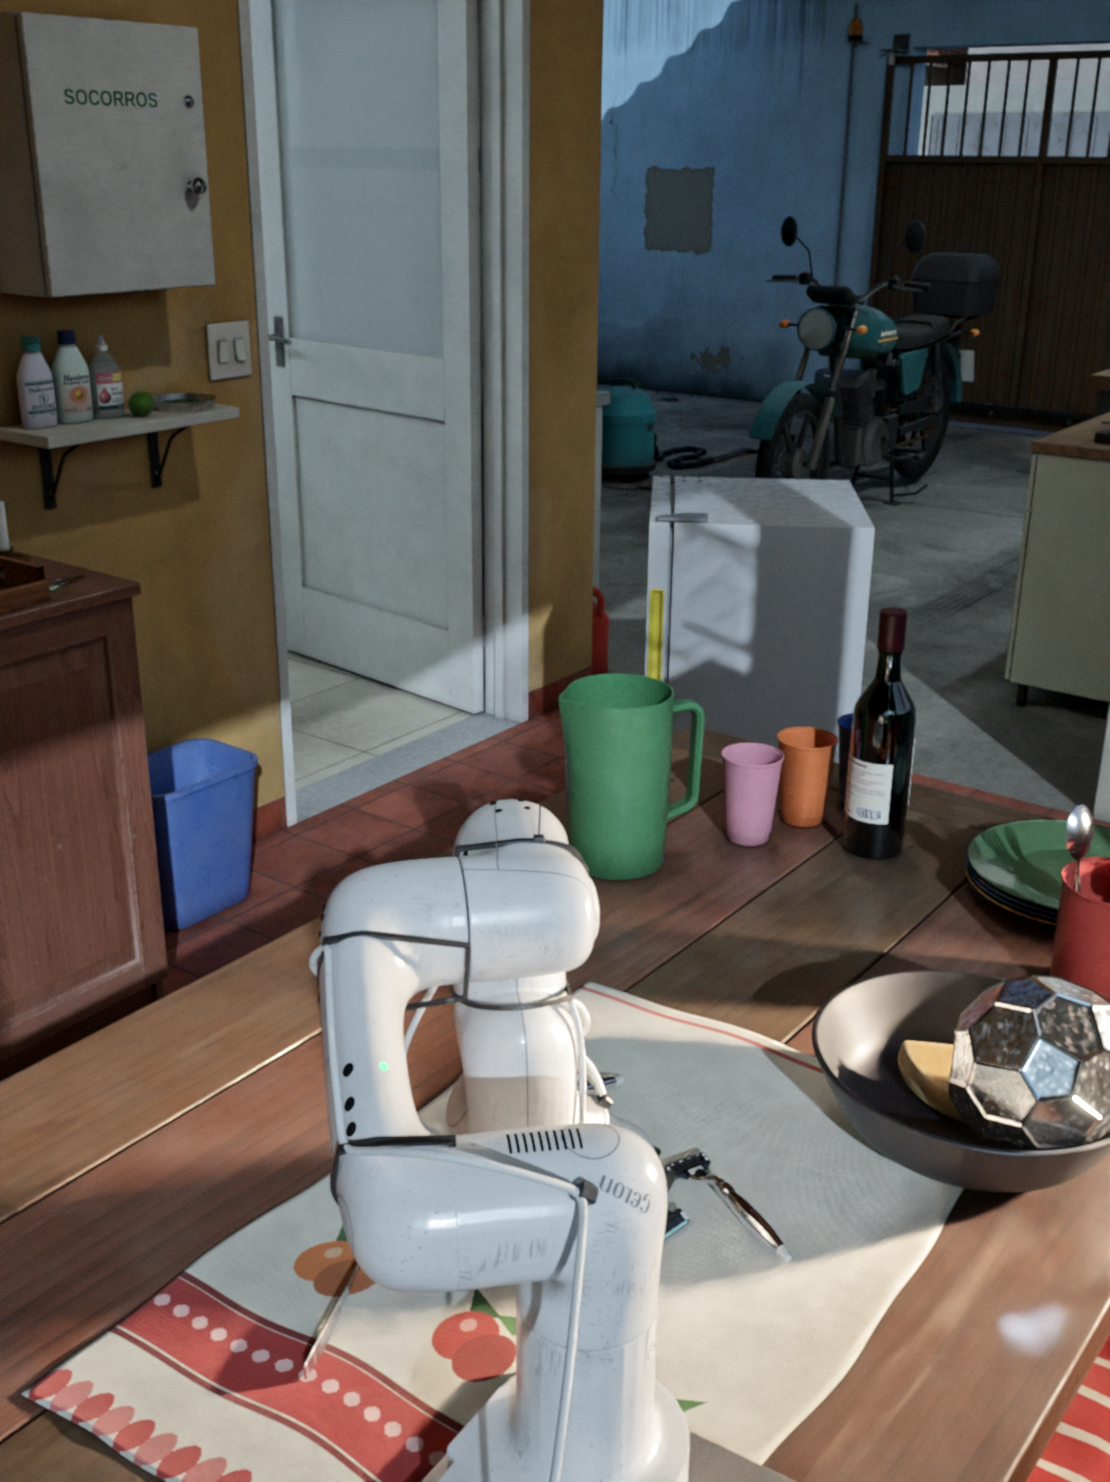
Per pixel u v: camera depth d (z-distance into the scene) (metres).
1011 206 8.785
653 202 10.266
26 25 2.538
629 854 1.750
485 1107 1.036
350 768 4.075
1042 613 4.442
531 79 3.824
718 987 1.541
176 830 3.117
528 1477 0.860
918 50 8.998
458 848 0.969
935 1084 1.298
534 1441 0.857
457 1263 0.780
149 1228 1.189
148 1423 1.005
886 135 9.091
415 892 0.923
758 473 6.392
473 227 3.985
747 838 1.850
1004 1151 1.159
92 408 2.912
